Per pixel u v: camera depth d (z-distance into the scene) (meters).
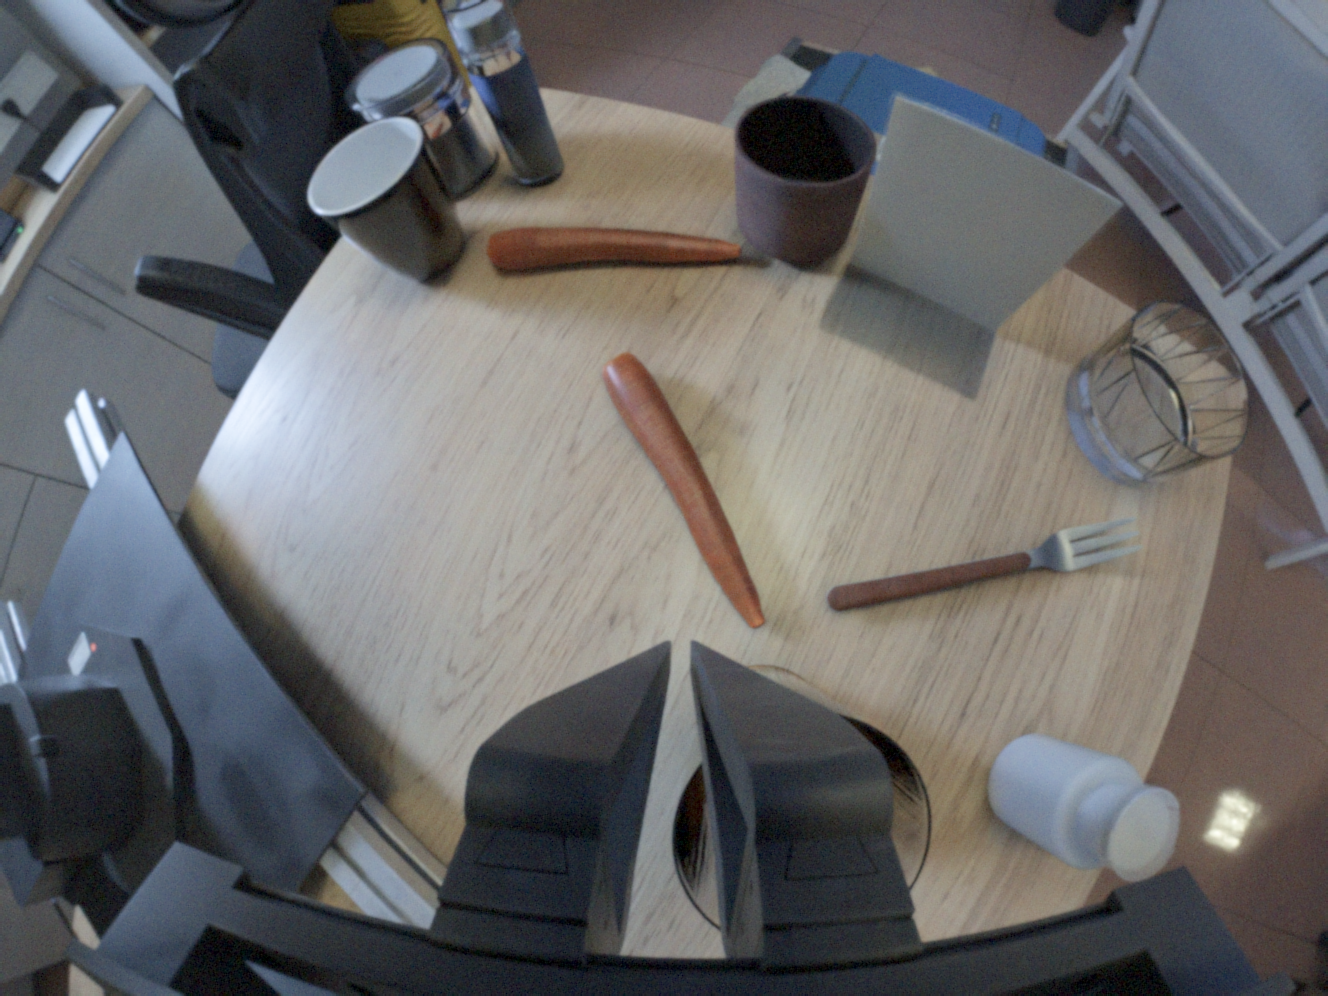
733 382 0.313
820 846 0.062
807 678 0.278
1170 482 0.268
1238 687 0.970
